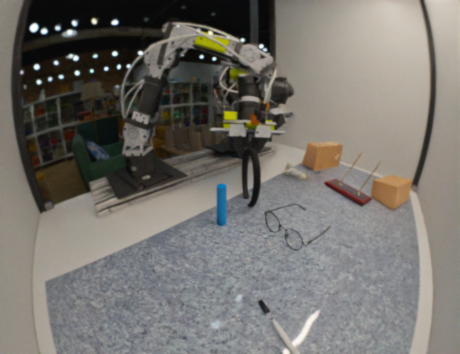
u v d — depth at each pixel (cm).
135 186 48.2
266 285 27.9
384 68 54.4
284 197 54.6
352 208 47.9
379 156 71.6
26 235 26.0
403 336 12.3
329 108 84.9
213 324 21.6
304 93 92.6
